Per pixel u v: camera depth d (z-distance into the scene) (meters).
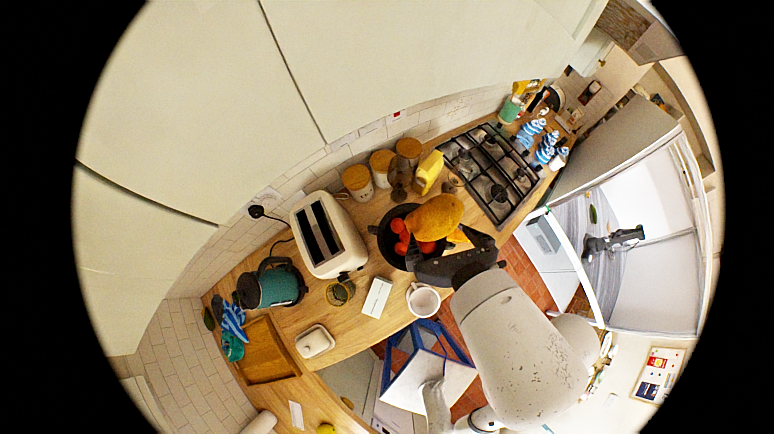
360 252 0.444
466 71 0.065
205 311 0.382
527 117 0.881
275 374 0.360
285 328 0.454
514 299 0.096
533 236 1.242
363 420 0.362
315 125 0.051
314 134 0.054
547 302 1.233
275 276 0.406
